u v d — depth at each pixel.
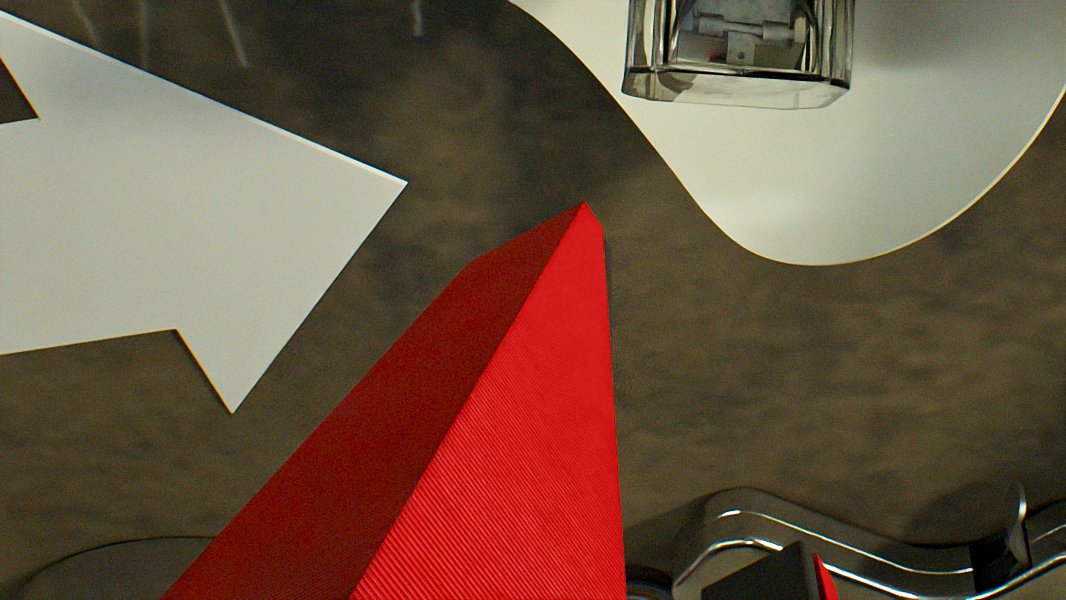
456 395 0.073
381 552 0.056
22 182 0.352
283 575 0.059
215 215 0.360
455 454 0.067
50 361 0.392
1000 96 0.300
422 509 0.061
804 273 0.379
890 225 0.312
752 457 0.423
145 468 0.420
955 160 0.305
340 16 0.327
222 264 0.370
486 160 0.353
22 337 0.384
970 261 0.378
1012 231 0.371
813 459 0.425
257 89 0.339
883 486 0.432
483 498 0.067
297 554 0.061
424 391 0.078
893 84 0.312
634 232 0.369
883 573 0.433
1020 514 0.418
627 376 0.401
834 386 0.406
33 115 0.342
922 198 0.309
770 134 0.323
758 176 0.325
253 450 0.416
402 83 0.339
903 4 0.307
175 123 0.342
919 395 0.409
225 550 0.068
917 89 0.310
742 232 0.326
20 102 0.339
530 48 0.333
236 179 0.353
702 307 0.386
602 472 0.084
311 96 0.340
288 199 0.357
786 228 0.324
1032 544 0.432
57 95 0.336
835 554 0.428
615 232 0.369
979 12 0.299
